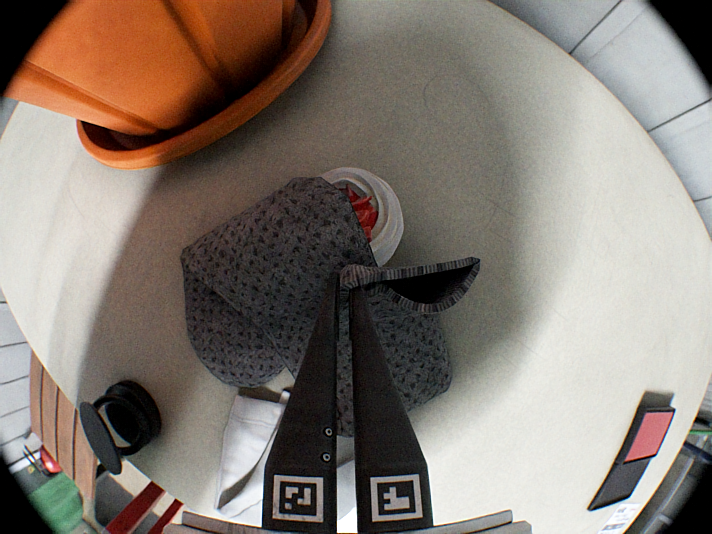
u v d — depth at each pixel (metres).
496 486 0.217
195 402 0.211
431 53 0.223
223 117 0.179
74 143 0.210
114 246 0.211
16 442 0.396
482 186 0.222
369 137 0.220
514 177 0.223
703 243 0.235
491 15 0.228
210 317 0.203
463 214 0.221
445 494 0.216
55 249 0.208
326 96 0.219
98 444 0.140
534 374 0.220
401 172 0.220
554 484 0.219
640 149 0.231
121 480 0.901
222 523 0.070
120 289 0.210
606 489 0.218
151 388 0.210
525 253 0.222
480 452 0.217
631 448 0.209
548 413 0.220
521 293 0.221
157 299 0.212
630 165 0.229
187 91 0.153
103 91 0.103
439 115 0.222
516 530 0.061
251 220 0.174
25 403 0.497
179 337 0.212
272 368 0.205
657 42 0.115
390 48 0.222
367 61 0.221
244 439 0.202
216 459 0.210
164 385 0.210
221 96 0.186
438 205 0.220
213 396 0.212
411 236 0.219
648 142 0.233
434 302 0.169
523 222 0.222
